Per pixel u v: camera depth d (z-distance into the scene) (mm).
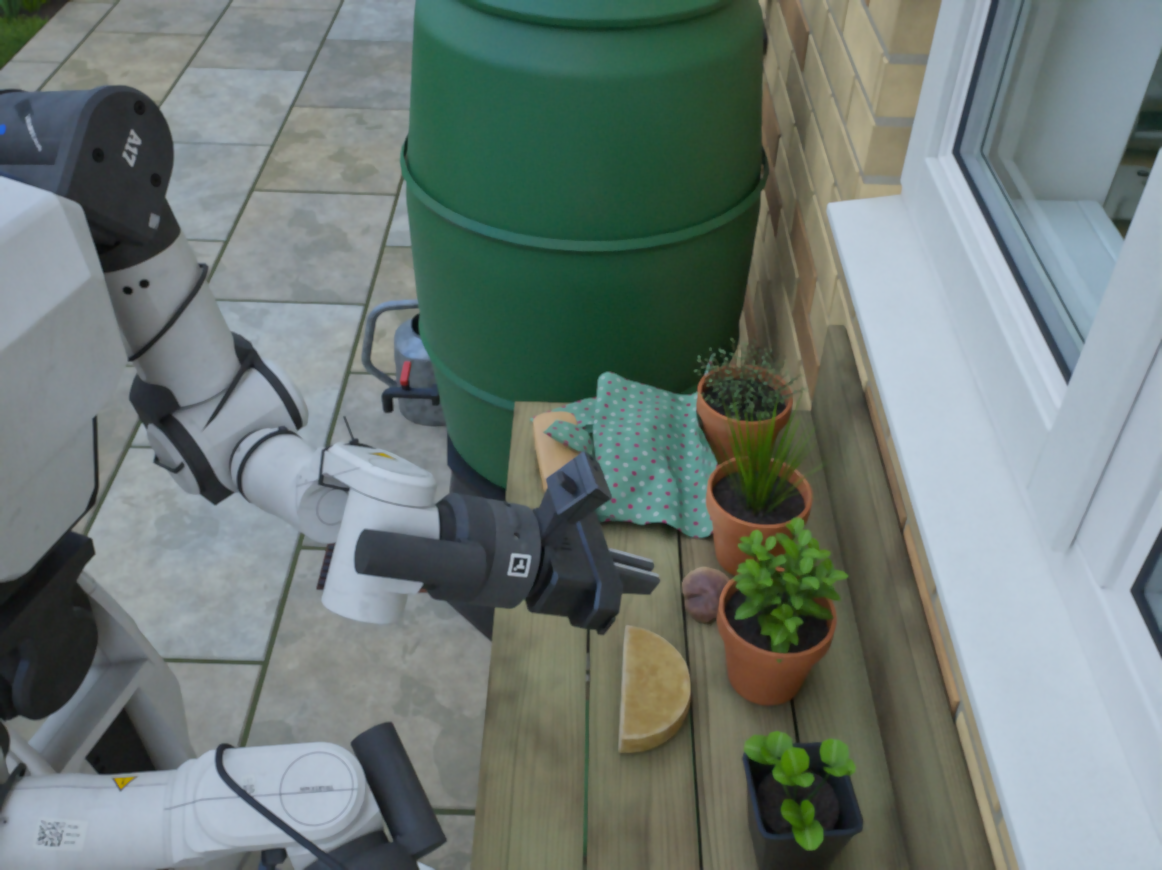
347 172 3684
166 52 4371
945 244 1156
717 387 1346
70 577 980
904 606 1079
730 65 1558
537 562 920
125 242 934
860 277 1266
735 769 1100
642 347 1743
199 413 1029
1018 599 901
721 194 1656
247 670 2178
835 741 968
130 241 927
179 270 976
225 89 4133
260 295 3140
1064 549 878
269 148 3800
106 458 2621
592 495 898
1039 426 908
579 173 1552
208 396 1032
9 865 747
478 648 2232
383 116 3999
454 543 870
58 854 752
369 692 2147
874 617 1169
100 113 872
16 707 983
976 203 1141
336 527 964
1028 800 773
